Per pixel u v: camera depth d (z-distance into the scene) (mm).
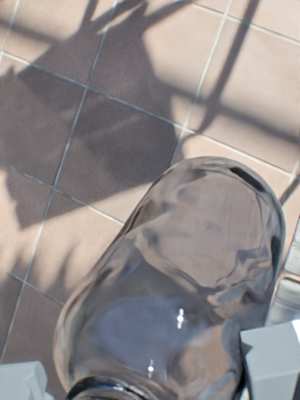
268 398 106
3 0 1249
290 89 1054
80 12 1187
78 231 1242
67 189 1241
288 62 1050
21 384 114
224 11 1081
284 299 352
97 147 1205
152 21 1134
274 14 1049
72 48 1202
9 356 1347
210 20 1093
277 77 1060
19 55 1249
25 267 1301
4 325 1341
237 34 1078
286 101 1060
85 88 1202
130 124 1174
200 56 1108
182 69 1123
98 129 1200
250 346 114
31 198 1275
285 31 1045
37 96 1243
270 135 1077
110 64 1175
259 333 116
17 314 1324
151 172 1169
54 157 1244
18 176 1281
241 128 1095
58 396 1310
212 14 1090
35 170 1264
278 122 1069
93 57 1187
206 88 1111
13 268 1313
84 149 1216
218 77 1100
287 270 350
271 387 106
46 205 1264
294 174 1071
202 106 1117
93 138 1206
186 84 1124
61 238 1259
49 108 1236
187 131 1134
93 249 1234
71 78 1210
